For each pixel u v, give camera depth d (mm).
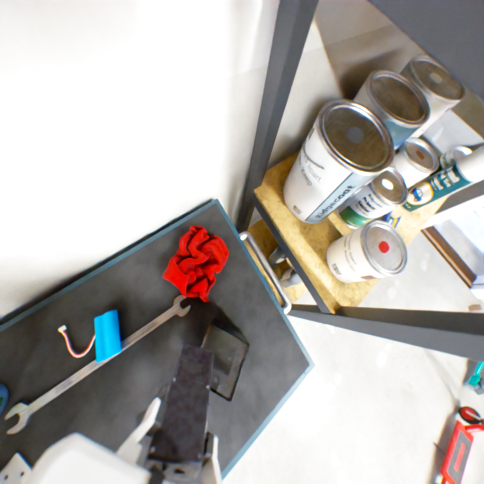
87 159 199
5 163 159
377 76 371
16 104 138
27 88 135
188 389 192
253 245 481
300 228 441
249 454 983
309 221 439
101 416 264
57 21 122
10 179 170
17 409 248
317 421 1084
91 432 257
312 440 1049
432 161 425
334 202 353
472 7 97
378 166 283
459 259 1670
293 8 175
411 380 1251
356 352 1252
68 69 141
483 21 96
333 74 376
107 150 205
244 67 235
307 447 1035
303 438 1045
